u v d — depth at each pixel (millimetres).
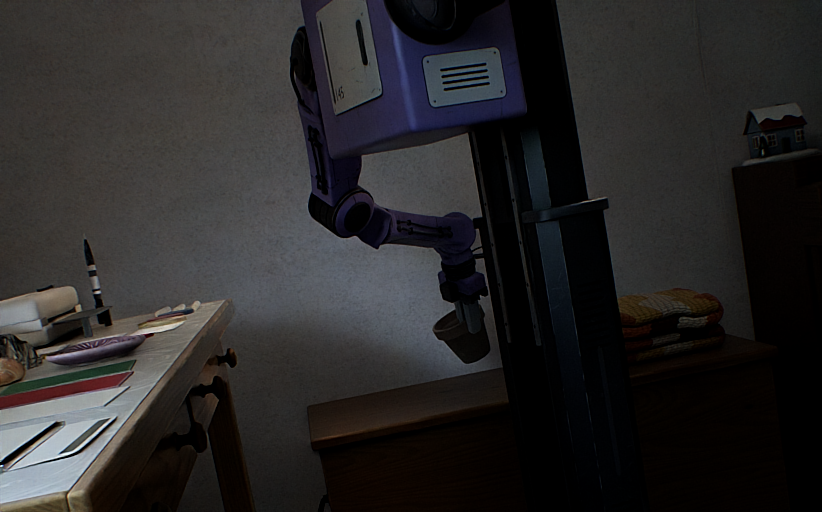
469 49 1407
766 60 2582
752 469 2239
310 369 2555
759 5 2563
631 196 2587
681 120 2577
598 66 2539
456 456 2165
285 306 2529
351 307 2547
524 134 1536
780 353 2521
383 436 2130
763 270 2524
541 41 1519
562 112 1539
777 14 2570
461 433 2160
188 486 2558
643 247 2606
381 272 2544
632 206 2591
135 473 752
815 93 2605
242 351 2532
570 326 1558
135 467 757
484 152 1649
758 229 2507
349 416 2283
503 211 1630
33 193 2433
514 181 1574
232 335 2524
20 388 1184
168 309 2068
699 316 2279
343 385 2568
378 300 2552
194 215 2480
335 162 1858
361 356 2564
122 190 2454
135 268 2480
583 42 2528
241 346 2530
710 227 2619
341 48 1537
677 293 2387
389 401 2372
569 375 1574
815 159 2360
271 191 2492
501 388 2284
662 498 2225
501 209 1641
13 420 931
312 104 1768
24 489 631
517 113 1441
